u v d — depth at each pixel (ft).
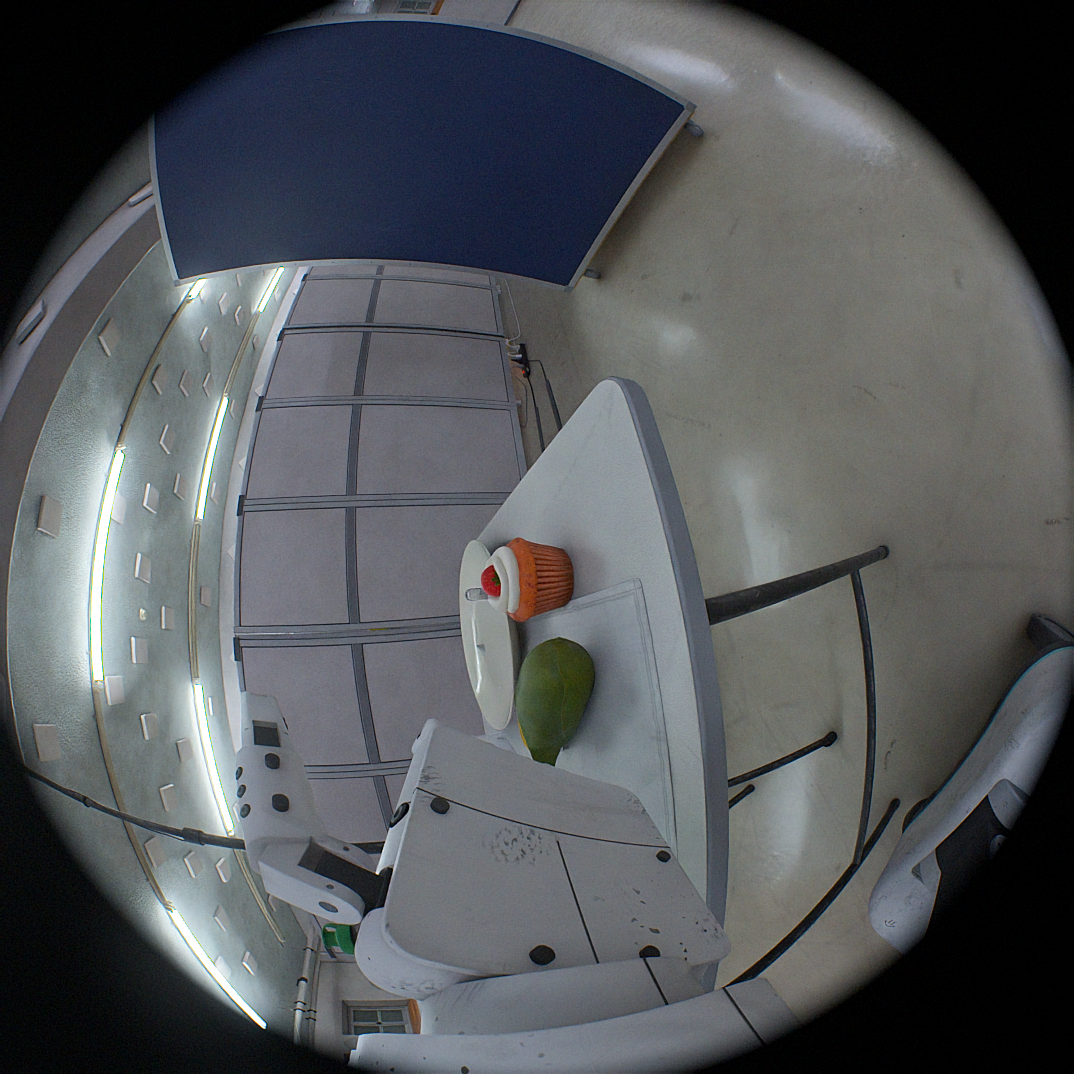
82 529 4.804
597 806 0.300
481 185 2.825
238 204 1.935
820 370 2.068
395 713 5.131
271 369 6.005
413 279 8.185
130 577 7.450
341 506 5.842
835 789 1.745
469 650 2.035
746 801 2.596
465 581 2.018
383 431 6.577
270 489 5.424
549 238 3.712
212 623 14.209
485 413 7.543
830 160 1.109
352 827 4.130
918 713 1.267
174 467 10.872
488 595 1.092
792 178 1.566
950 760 0.868
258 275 15.914
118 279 2.947
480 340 8.212
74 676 3.472
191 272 2.394
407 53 0.964
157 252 5.273
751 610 1.018
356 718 4.869
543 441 6.940
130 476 7.497
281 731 0.243
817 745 1.927
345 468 6.083
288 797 0.167
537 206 3.211
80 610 4.397
